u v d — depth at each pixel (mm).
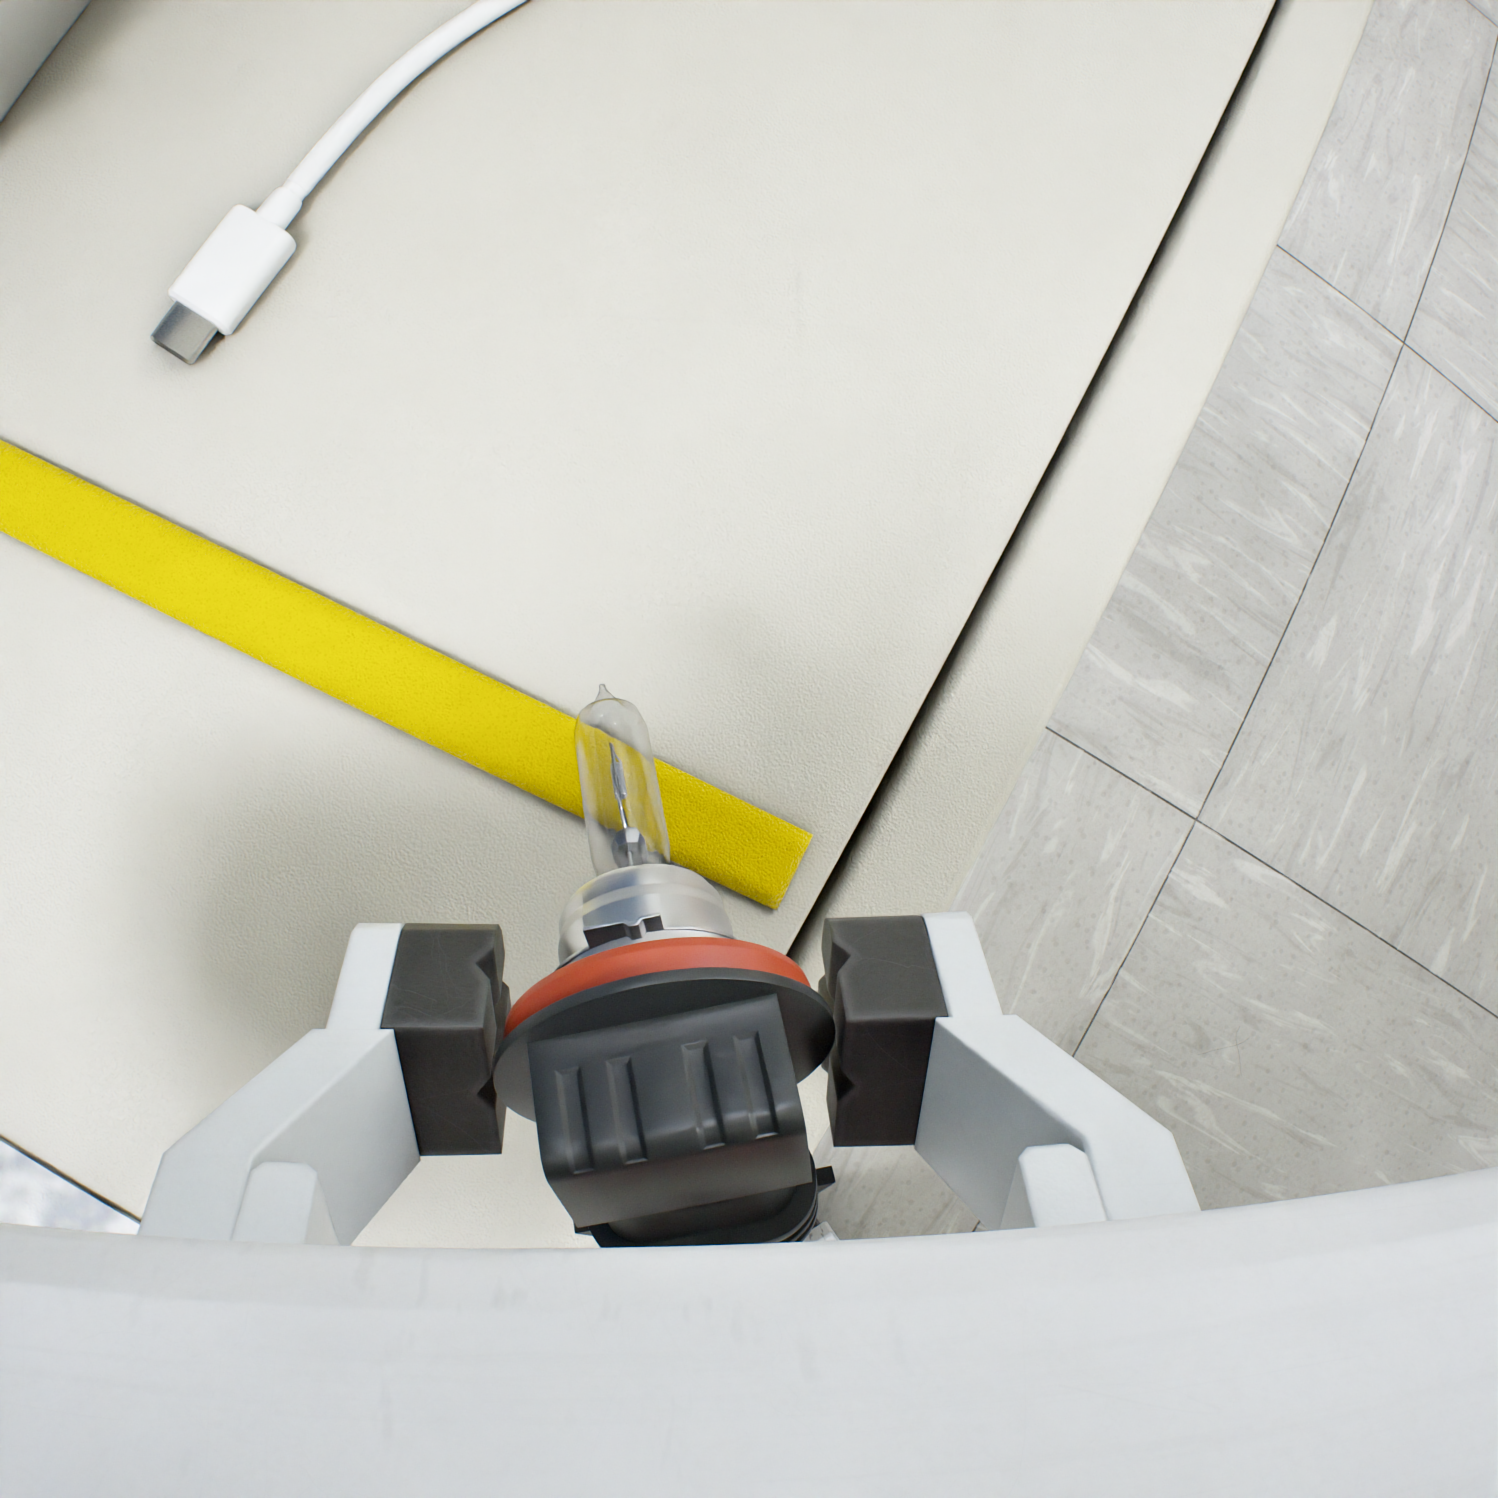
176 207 175
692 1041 111
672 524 185
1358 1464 68
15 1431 69
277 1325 78
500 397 182
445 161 180
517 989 184
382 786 181
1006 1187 114
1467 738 966
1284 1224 86
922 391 189
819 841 189
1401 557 955
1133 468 197
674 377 185
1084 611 197
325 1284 82
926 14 188
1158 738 931
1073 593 196
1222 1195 947
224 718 178
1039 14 190
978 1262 84
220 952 179
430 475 181
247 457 178
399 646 180
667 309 184
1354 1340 76
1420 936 964
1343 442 946
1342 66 202
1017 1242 86
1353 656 950
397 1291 81
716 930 120
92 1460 68
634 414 184
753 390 186
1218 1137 945
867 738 189
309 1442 71
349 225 178
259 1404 73
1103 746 925
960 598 191
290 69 176
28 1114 176
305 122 177
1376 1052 962
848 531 188
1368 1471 68
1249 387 935
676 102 184
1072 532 196
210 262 170
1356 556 949
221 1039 179
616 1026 112
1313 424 943
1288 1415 72
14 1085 175
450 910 183
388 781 181
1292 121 200
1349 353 946
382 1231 182
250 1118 104
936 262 189
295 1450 71
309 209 178
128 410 175
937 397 190
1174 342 198
